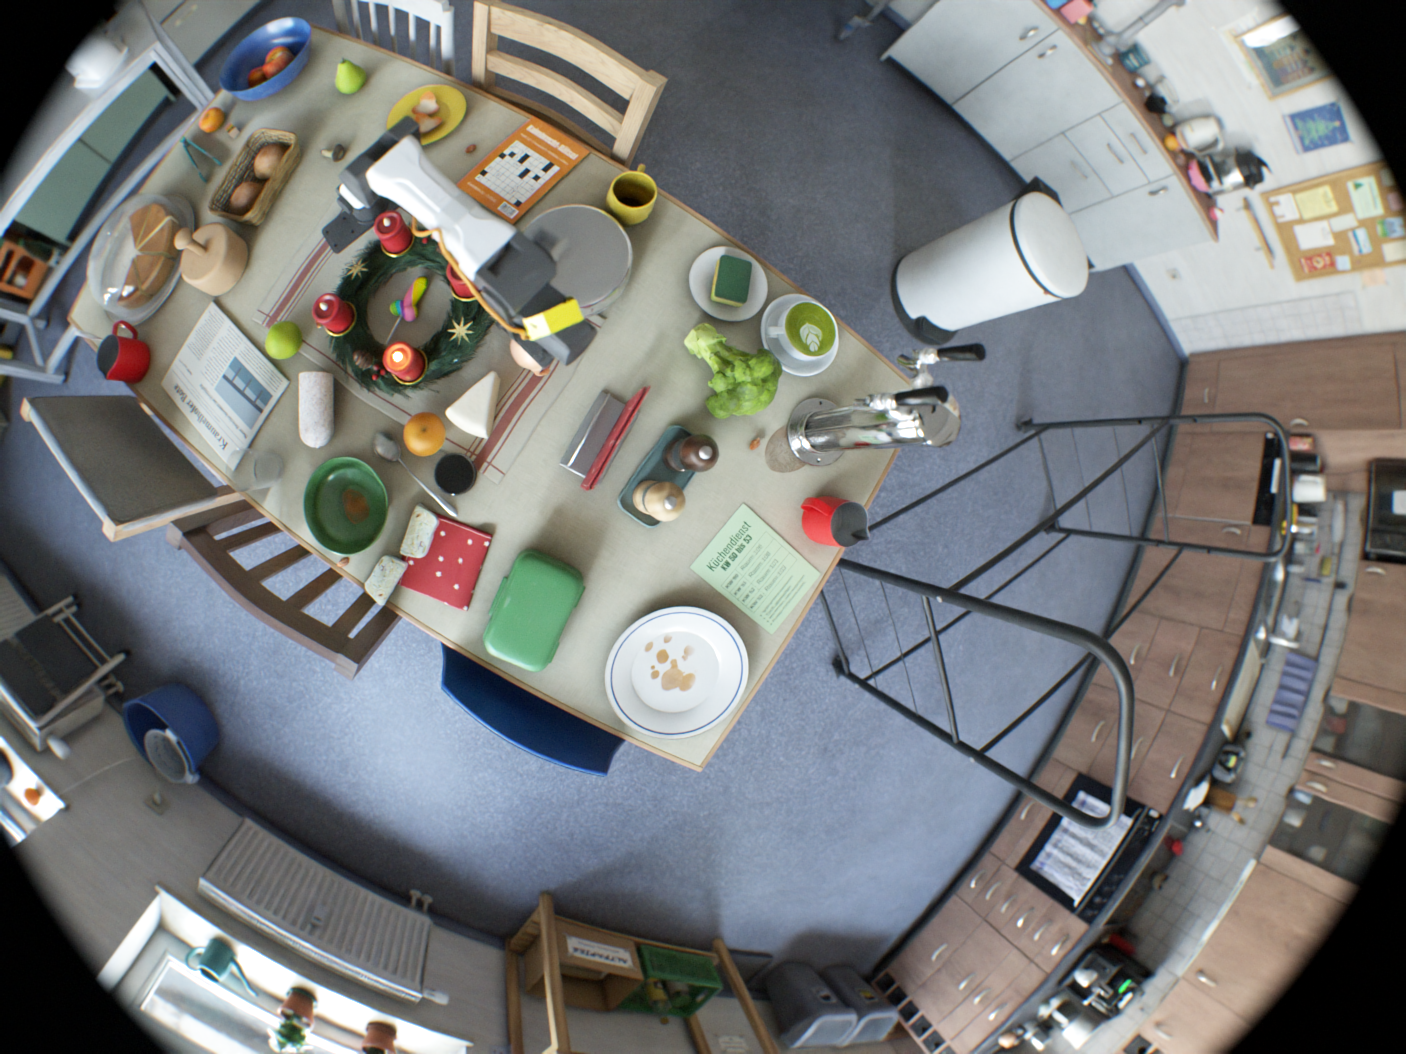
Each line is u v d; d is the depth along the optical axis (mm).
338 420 780
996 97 1638
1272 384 1735
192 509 751
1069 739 2146
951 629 2027
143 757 1023
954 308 1657
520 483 872
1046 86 1409
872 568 1312
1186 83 1087
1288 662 1427
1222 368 2140
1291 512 891
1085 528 2250
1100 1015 1024
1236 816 1252
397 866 1493
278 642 1374
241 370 709
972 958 1708
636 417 912
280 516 757
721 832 1817
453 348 774
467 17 1361
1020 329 2063
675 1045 1378
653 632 933
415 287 775
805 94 1741
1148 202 1539
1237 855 1170
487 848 1587
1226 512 1854
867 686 1624
